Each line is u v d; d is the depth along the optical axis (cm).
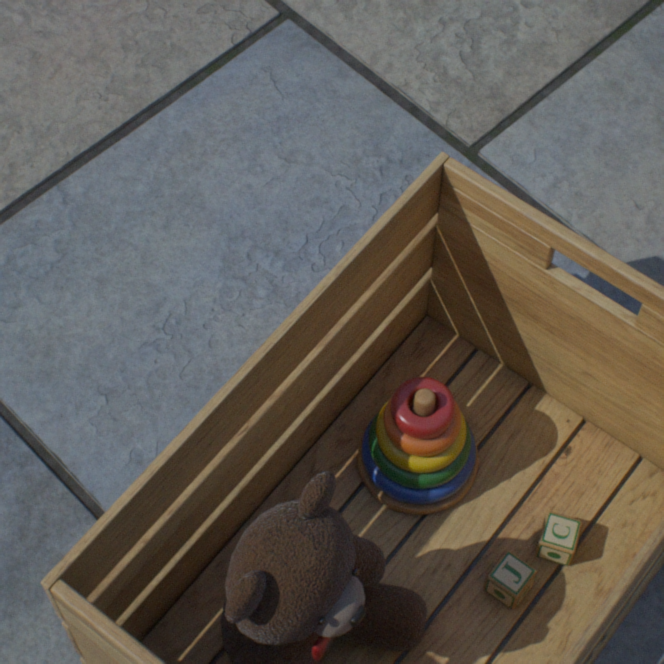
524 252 123.7
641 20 165.4
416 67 161.5
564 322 127.7
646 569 109.9
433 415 124.5
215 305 145.4
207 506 121.6
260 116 157.9
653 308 117.1
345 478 134.6
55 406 139.5
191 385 140.7
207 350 142.7
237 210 151.5
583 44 163.3
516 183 153.5
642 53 162.6
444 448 126.3
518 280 127.7
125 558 113.7
